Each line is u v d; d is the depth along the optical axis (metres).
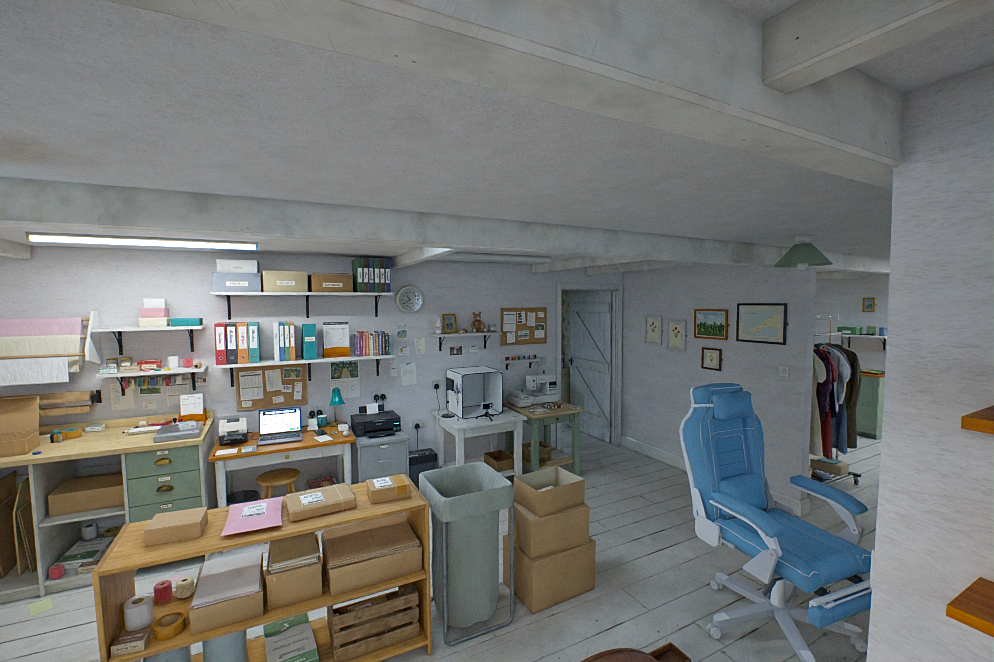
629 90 0.579
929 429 0.870
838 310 6.362
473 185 1.609
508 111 0.986
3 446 2.603
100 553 2.960
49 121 0.996
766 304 3.899
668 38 0.577
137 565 1.671
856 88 0.800
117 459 3.317
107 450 2.760
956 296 0.828
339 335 3.849
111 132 1.071
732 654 2.241
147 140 1.129
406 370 4.325
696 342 4.595
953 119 0.821
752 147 0.792
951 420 0.840
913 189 0.881
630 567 3.014
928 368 0.869
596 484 4.415
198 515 1.923
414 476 4.122
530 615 2.552
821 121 0.751
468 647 2.312
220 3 0.401
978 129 0.791
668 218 2.253
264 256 3.712
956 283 0.828
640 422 5.344
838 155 0.831
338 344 3.839
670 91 0.590
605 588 2.792
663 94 0.590
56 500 2.751
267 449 3.269
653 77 0.568
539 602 2.575
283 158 1.290
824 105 0.753
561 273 5.107
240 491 3.642
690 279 4.636
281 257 3.772
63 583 2.729
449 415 4.196
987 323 0.791
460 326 4.564
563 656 2.247
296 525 1.982
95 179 1.468
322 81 0.844
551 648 2.301
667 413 4.967
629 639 2.358
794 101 0.712
